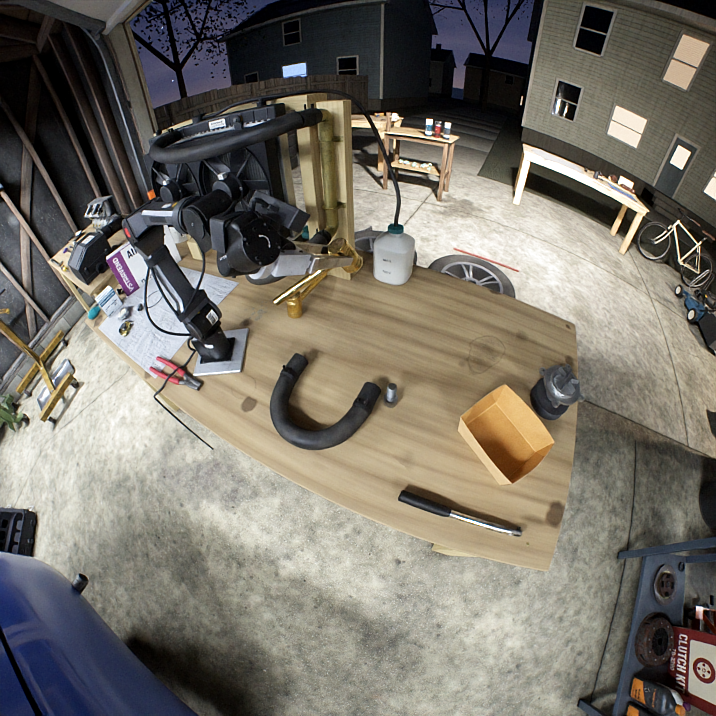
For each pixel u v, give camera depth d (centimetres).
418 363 71.4
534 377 68.9
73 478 111.9
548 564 42.0
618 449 131.0
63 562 78.3
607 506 111.8
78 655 25.6
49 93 77.3
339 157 57.6
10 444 113.4
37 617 25.5
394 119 236.9
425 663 75.8
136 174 149.9
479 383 68.1
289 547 110.5
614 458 128.0
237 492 124.3
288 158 59.2
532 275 223.6
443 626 87.3
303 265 44.0
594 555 96.8
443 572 103.7
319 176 66.7
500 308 83.3
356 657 78.7
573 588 88.6
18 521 80.9
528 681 62.2
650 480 115.0
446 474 55.6
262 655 75.5
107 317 83.8
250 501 122.2
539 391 63.4
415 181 339.6
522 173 279.1
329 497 53.0
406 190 317.7
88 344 179.9
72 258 86.6
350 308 82.1
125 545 96.6
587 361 170.5
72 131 108.9
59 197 129.4
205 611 85.1
